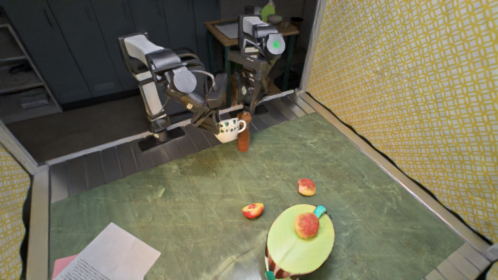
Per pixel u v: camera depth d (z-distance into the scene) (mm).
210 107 709
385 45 967
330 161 1082
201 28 2746
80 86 2549
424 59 858
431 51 829
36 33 2121
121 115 2648
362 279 750
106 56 2485
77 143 2333
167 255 772
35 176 958
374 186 998
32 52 2191
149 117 976
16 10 1975
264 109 1310
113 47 2463
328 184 994
